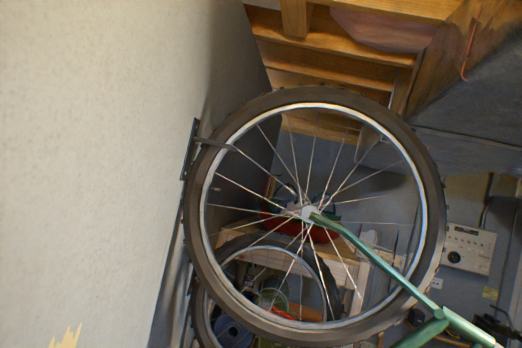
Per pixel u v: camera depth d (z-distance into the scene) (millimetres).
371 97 2467
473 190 3404
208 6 1108
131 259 984
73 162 664
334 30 1683
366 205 3463
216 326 2031
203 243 1243
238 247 1647
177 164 1144
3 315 596
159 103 933
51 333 726
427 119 1313
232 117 1241
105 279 875
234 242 1648
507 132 1234
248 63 1734
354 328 1192
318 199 3496
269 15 1705
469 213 3400
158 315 1304
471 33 929
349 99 1213
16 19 496
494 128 1224
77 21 600
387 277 3429
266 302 1675
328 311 1614
